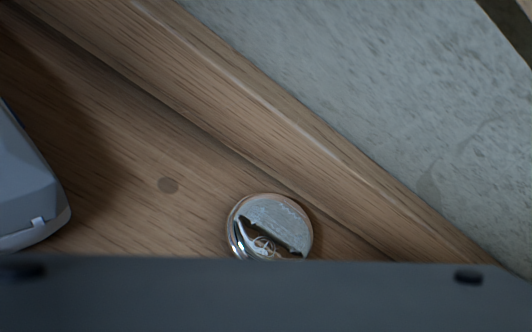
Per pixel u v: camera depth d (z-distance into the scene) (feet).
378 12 0.559
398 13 0.553
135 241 0.642
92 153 0.630
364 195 0.807
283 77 0.692
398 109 0.687
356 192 0.806
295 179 0.821
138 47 0.639
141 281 0.216
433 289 0.262
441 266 0.323
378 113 0.705
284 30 0.618
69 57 0.637
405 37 0.579
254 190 0.782
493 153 0.714
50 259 0.232
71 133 0.619
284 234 0.751
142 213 0.656
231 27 0.637
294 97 0.709
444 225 0.880
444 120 0.682
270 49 0.652
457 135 0.701
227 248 0.728
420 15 0.548
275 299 0.214
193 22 0.622
